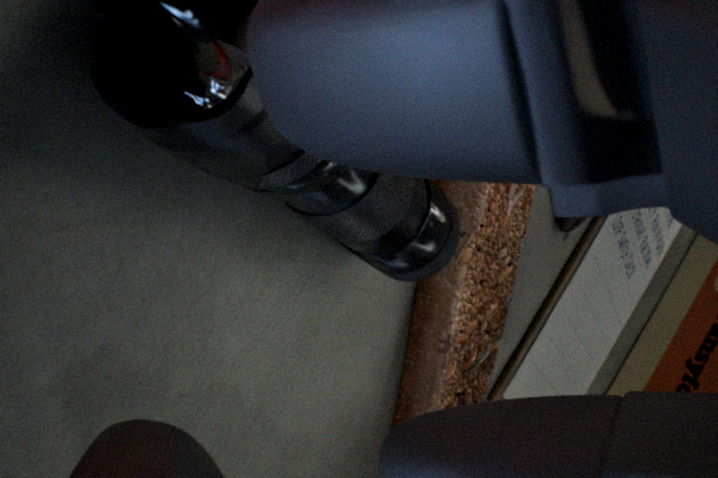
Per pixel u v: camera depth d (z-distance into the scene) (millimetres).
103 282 218
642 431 124
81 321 218
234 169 188
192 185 228
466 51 99
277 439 316
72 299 212
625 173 103
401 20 101
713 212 87
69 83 186
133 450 99
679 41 82
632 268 557
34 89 180
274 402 304
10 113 178
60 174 194
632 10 105
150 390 250
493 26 97
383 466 141
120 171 207
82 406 230
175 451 99
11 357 205
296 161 196
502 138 102
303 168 200
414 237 263
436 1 99
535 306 462
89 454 100
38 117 183
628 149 107
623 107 109
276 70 113
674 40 83
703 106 83
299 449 331
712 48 79
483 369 399
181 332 250
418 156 108
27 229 193
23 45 173
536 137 102
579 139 102
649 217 539
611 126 107
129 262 222
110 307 224
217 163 185
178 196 226
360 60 105
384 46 103
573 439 127
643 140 108
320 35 107
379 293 328
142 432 102
